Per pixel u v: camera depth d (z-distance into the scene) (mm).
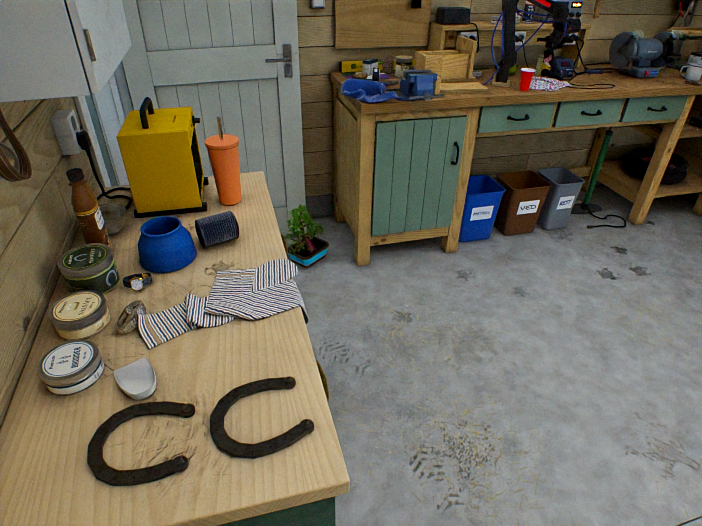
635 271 2559
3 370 750
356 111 2186
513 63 2239
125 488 637
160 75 2091
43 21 704
